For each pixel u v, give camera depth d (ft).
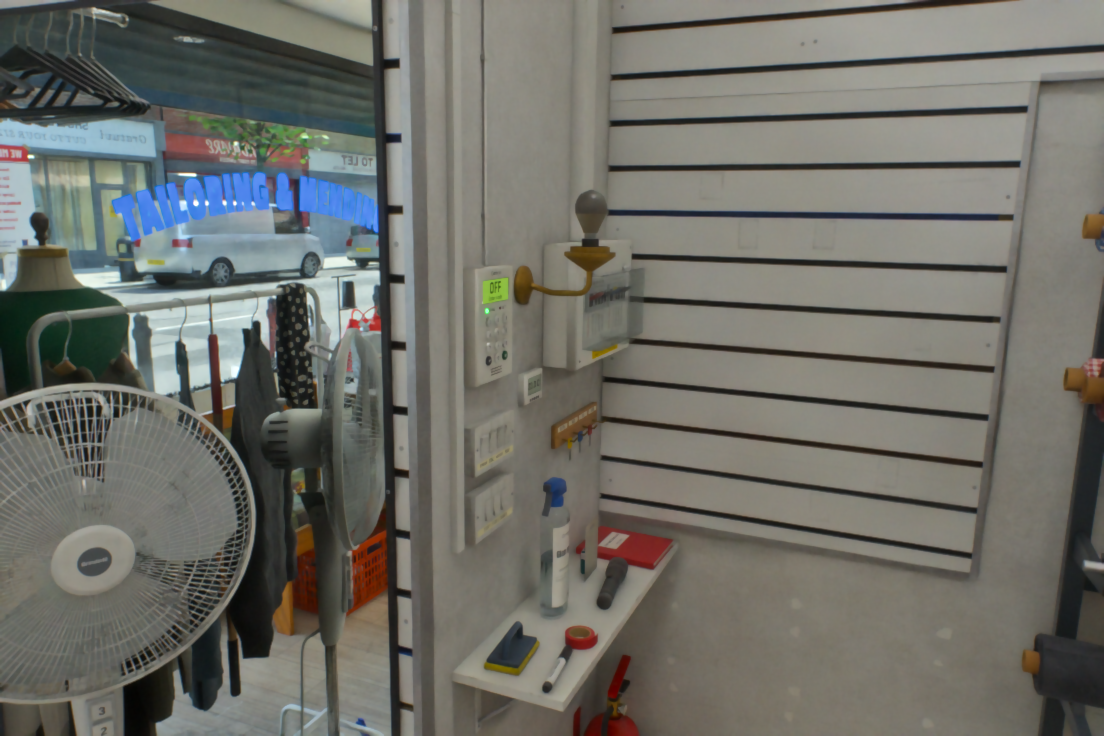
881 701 6.104
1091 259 5.095
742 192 5.807
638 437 6.455
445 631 4.496
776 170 5.691
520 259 4.935
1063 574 5.265
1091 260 5.096
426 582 4.238
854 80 5.397
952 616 5.794
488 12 4.312
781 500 6.081
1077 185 5.058
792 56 5.523
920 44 5.212
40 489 3.489
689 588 6.568
